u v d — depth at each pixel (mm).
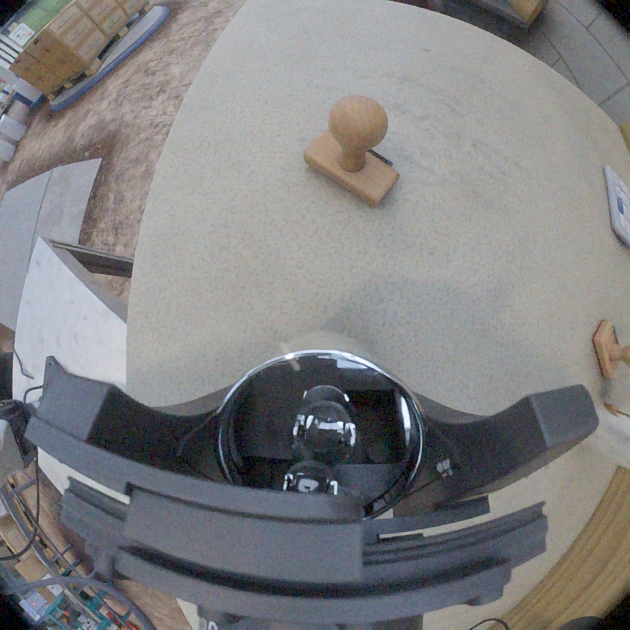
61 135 1150
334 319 184
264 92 182
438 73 173
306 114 181
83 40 644
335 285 183
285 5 177
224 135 184
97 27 654
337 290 183
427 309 180
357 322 183
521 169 172
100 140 1125
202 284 187
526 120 169
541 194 172
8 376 822
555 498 175
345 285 183
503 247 176
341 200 181
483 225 176
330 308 184
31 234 1086
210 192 186
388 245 181
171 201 187
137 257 190
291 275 184
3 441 122
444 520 57
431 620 187
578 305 172
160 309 190
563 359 174
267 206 184
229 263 186
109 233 1127
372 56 176
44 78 714
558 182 170
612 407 137
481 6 271
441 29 169
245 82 182
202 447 68
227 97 183
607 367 155
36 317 278
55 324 275
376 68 176
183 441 58
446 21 167
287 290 185
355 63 177
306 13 176
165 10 1035
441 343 180
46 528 1321
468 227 177
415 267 180
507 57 164
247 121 183
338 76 178
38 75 616
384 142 179
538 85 164
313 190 182
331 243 182
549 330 175
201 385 189
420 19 169
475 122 173
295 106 181
